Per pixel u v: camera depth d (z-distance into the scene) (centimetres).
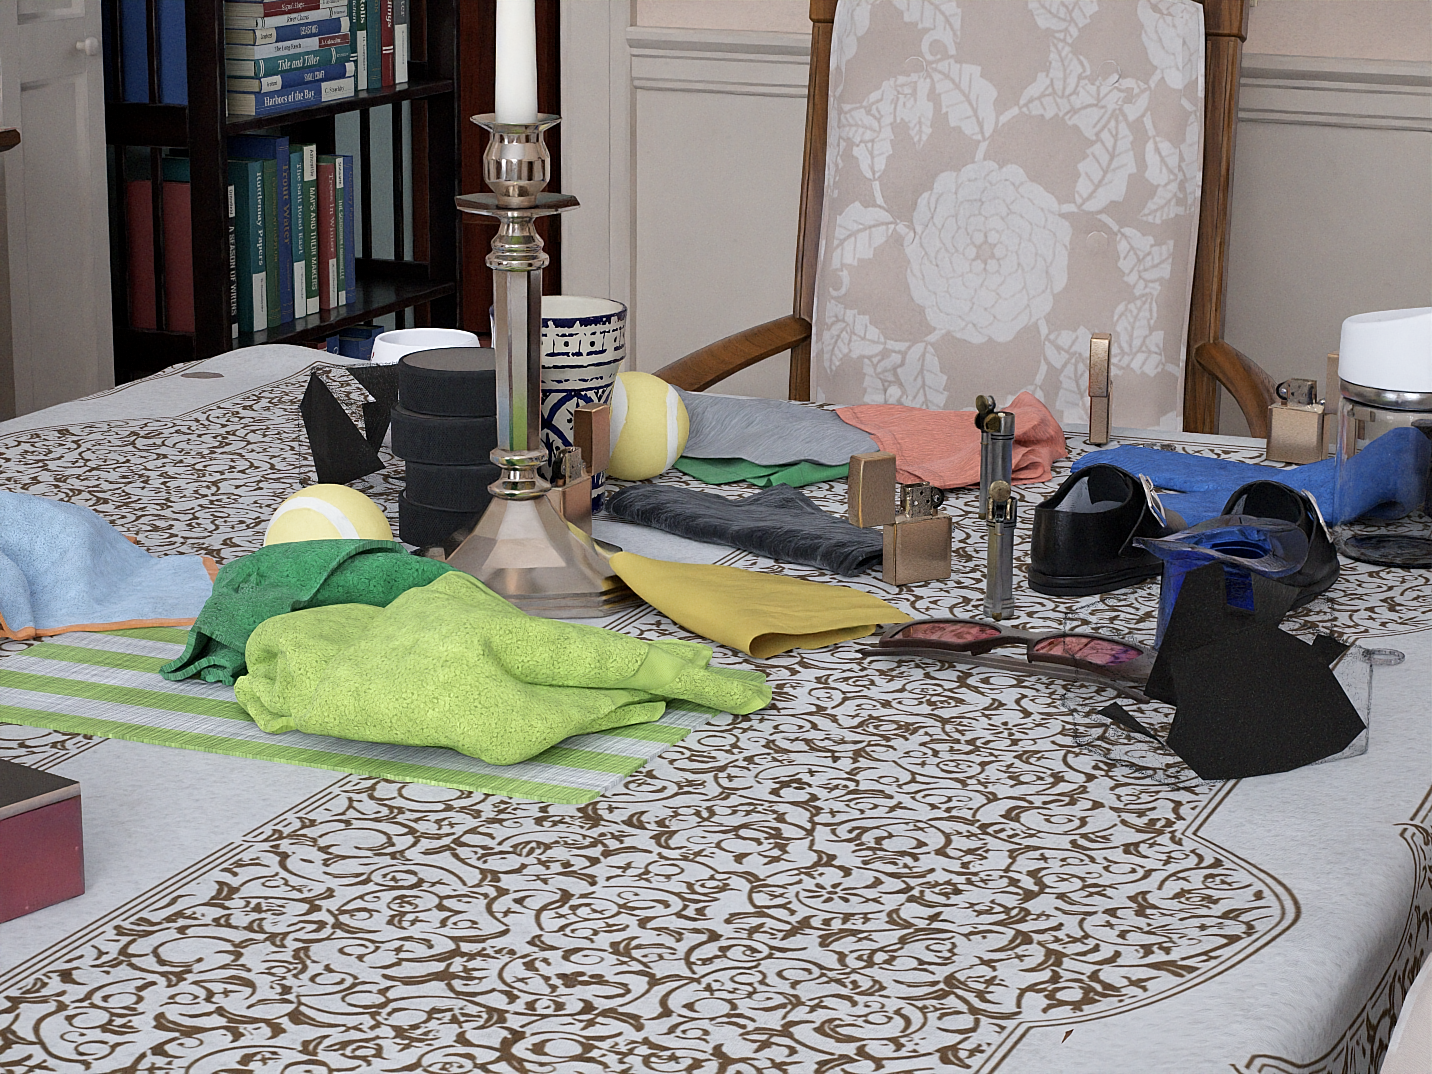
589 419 181.6
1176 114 284.1
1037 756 141.8
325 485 162.7
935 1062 108.6
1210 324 287.1
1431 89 321.7
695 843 130.2
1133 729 137.8
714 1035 110.8
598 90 358.4
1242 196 333.7
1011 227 287.6
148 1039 110.0
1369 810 133.4
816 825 132.5
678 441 192.6
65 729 144.3
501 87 162.2
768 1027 111.5
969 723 146.6
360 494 162.9
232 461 199.1
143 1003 113.1
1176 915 122.4
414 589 146.9
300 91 460.5
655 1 354.7
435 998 113.8
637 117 358.7
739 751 142.2
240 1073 107.2
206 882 125.3
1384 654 157.8
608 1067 108.0
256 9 448.1
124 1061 108.1
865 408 204.3
